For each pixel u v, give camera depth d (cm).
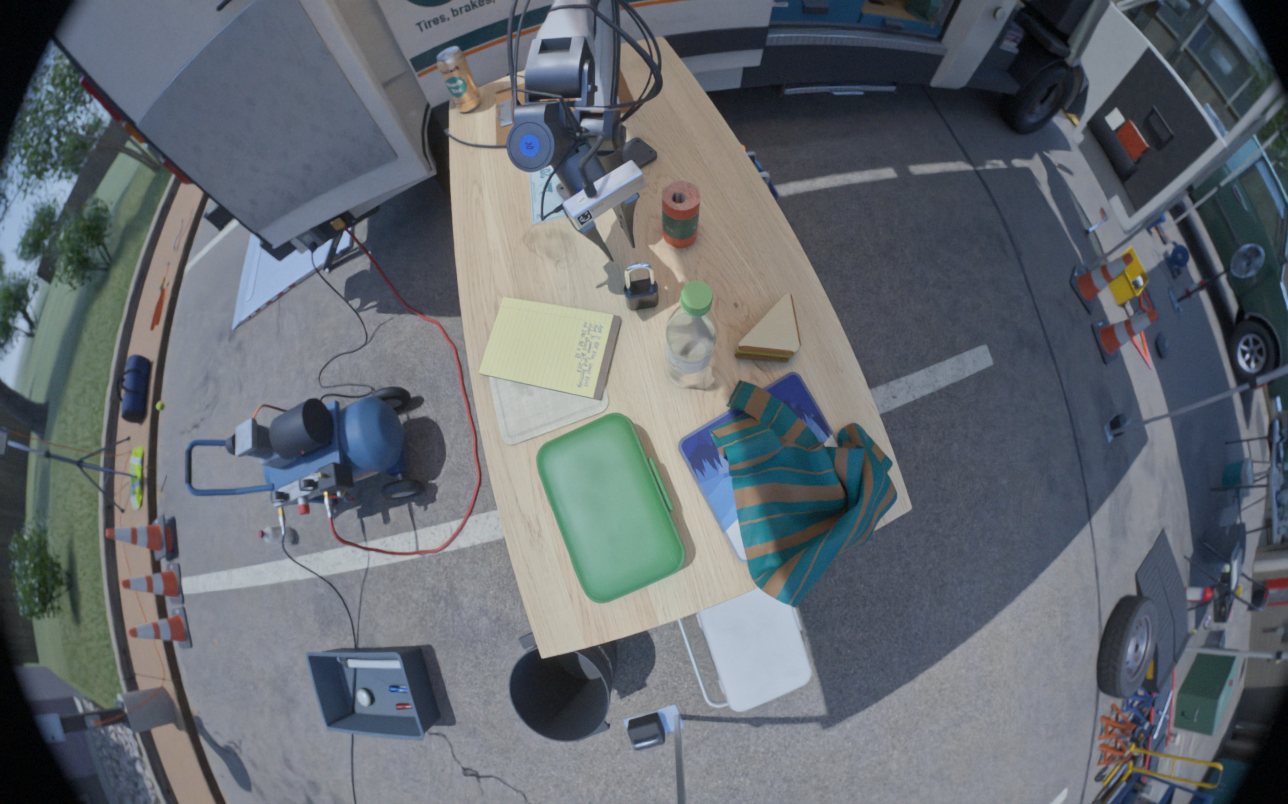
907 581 125.3
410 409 147.2
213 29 30.3
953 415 141.1
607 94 50.5
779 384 56.7
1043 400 141.1
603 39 45.1
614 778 109.4
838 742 109.9
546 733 83.2
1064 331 150.6
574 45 34.3
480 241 65.2
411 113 104.4
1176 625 80.8
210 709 100.0
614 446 47.9
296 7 40.3
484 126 74.1
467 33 82.7
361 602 126.4
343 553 131.6
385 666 116.5
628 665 121.9
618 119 56.2
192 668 106.0
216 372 157.1
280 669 114.6
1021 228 168.4
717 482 53.4
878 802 99.5
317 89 62.4
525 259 63.7
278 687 111.7
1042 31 111.7
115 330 168.3
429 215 173.4
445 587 129.1
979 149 185.6
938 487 133.9
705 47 113.5
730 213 65.2
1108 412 137.4
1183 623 79.3
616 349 59.1
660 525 45.4
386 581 129.1
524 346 58.5
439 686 118.5
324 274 168.5
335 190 96.1
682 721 115.7
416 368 151.8
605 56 46.8
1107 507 123.9
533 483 54.3
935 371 146.3
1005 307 154.2
